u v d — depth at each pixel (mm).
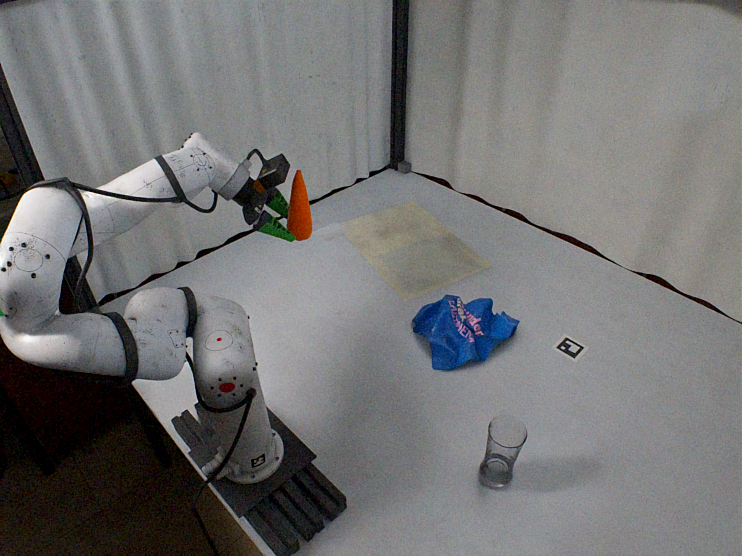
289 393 1141
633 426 1060
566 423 1071
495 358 1220
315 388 1153
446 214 1732
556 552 858
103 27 1081
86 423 1777
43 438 1672
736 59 1077
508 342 1262
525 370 1190
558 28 1342
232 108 1419
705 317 1323
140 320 732
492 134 1657
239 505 885
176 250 1504
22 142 1024
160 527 1615
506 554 858
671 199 1325
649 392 1131
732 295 1300
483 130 1682
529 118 1545
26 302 622
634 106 1291
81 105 1127
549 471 983
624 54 1254
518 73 1492
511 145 1628
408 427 1070
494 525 900
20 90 1033
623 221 1443
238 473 917
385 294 1408
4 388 1495
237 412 812
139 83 1199
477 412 1098
